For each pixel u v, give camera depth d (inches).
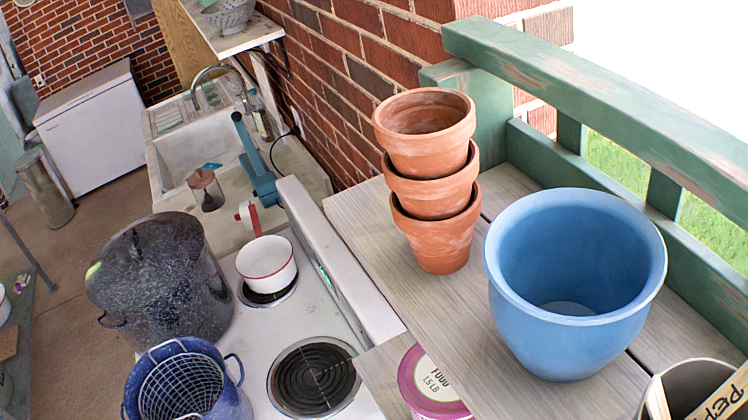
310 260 58.68
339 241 48.78
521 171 20.65
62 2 139.06
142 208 141.35
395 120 15.22
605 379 12.76
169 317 45.04
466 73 18.20
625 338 10.75
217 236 64.46
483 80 18.70
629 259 12.79
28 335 93.33
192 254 46.47
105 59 157.51
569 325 10.35
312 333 50.01
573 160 17.38
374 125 14.07
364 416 41.75
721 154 10.17
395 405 25.46
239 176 74.57
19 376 84.14
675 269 14.01
